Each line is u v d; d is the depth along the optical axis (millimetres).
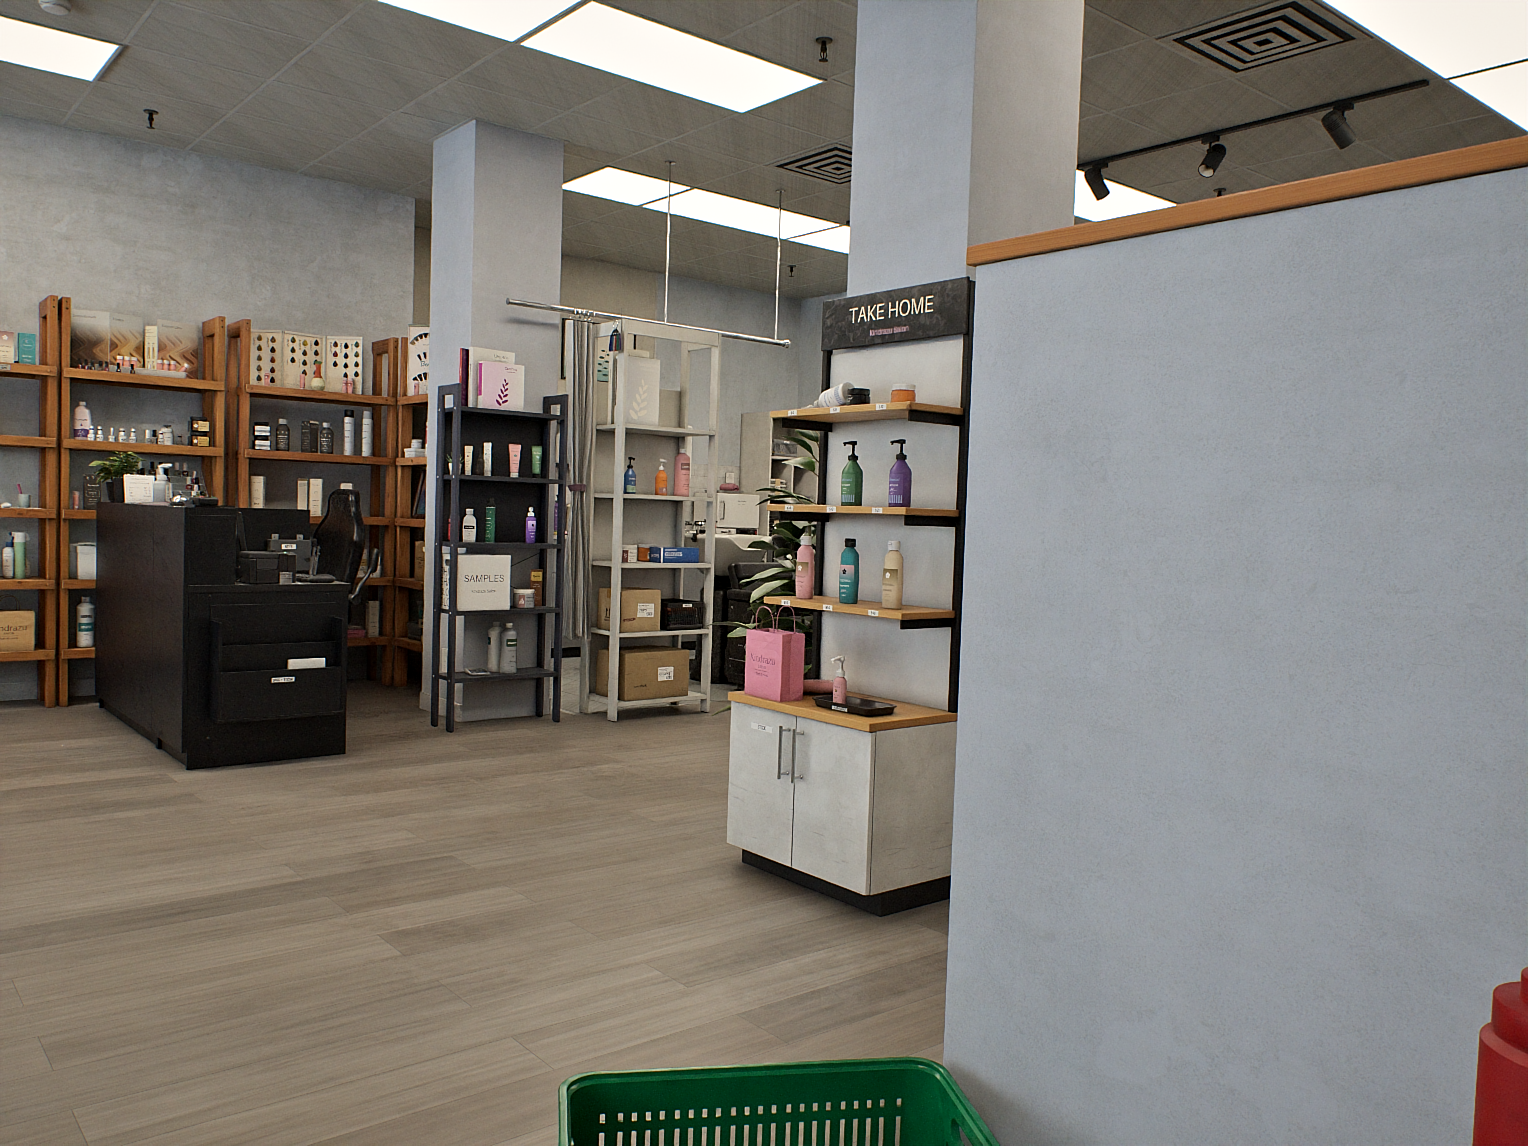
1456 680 1244
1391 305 1293
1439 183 1255
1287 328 1382
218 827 3943
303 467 7080
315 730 5066
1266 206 1391
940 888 3427
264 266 6875
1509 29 4417
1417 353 1272
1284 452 1385
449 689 5715
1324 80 4999
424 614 6343
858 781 3251
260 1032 2441
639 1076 1679
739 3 4438
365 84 5435
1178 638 1491
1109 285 1567
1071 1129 1618
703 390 9838
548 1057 2373
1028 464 1670
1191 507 1477
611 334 6068
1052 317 1638
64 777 4560
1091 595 1590
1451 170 1237
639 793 4615
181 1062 2301
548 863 3668
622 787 4706
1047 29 3602
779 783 3509
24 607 6214
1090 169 6148
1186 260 1481
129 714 5445
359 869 3544
